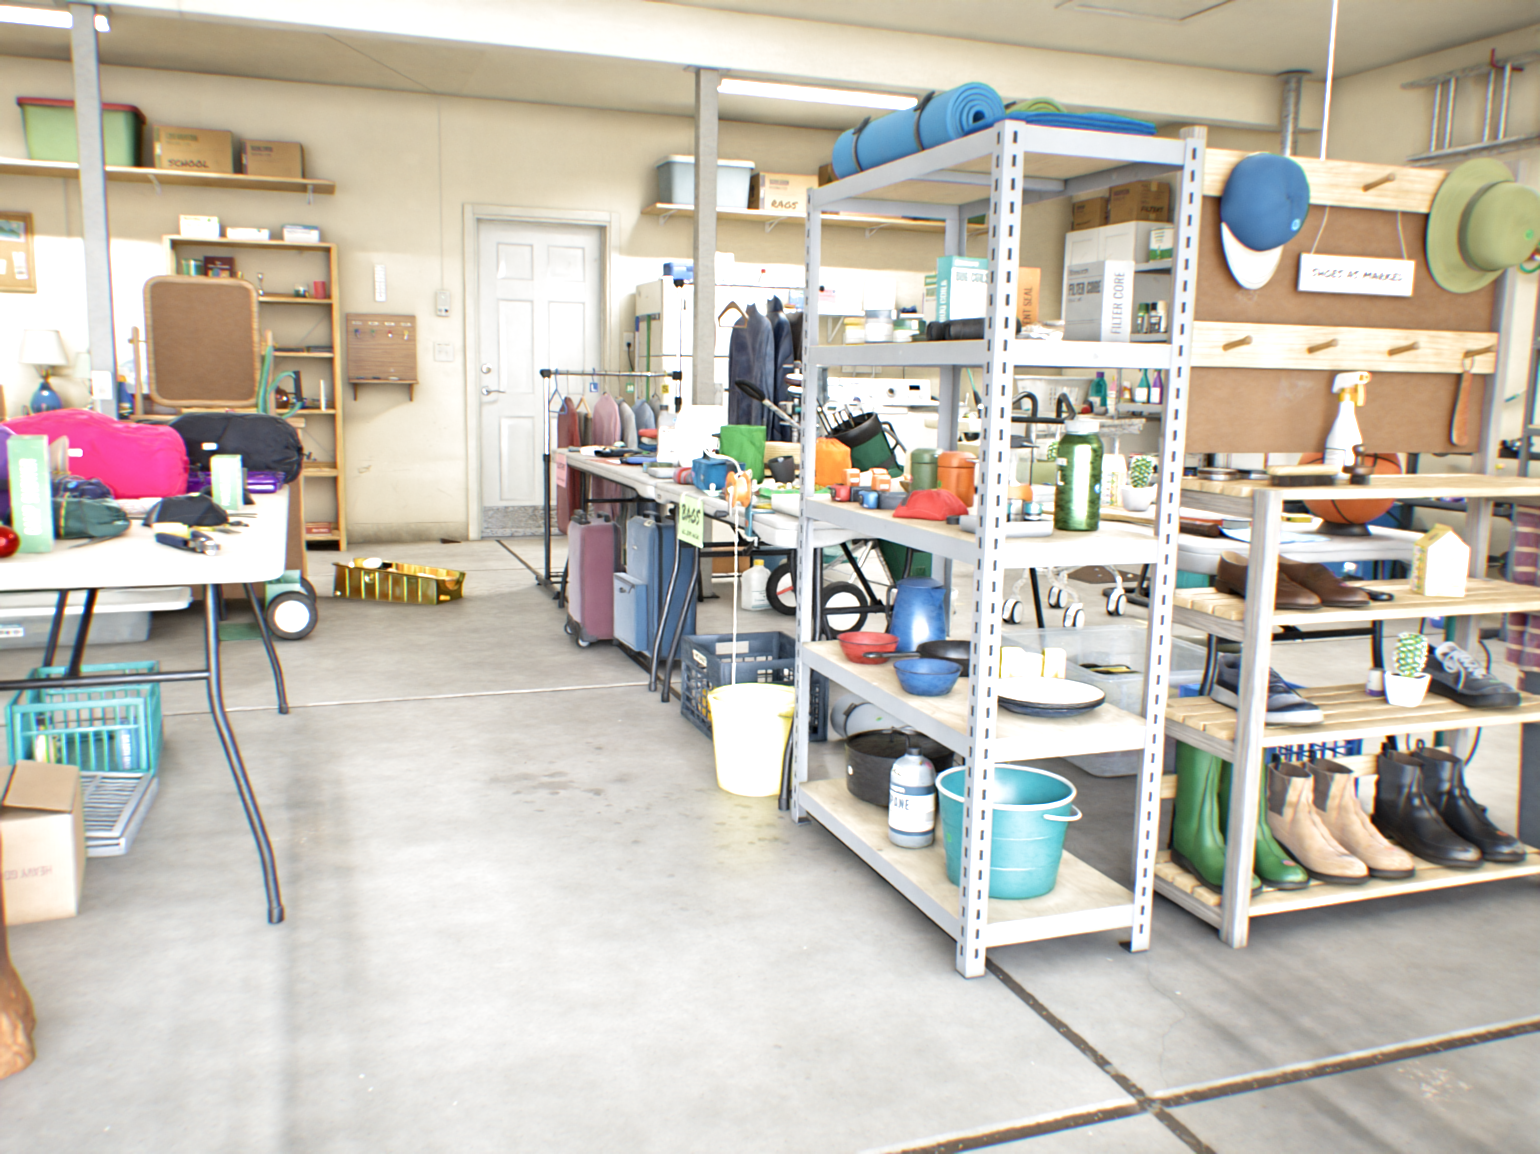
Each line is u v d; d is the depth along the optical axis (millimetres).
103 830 2895
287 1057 2064
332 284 7520
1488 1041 2204
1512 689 2726
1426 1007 2308
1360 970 2449
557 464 5790
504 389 8421
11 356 7339
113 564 2315
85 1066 2026
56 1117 1888
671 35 5874
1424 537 2781
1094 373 9284
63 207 7314
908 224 8712
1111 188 8526
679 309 6474
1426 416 2905
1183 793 2728
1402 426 2886
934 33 6262
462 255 8089
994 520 2249
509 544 8210
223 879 2774
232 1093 1959
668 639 4798
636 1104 1952
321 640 5216
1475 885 2880
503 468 8497
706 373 6198
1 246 7232
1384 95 6747
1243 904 2523
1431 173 2783
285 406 7689
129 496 3252
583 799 3340
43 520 2400
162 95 7397
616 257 8402
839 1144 1860
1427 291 2852
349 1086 1985
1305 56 6557
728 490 3297
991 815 2340
